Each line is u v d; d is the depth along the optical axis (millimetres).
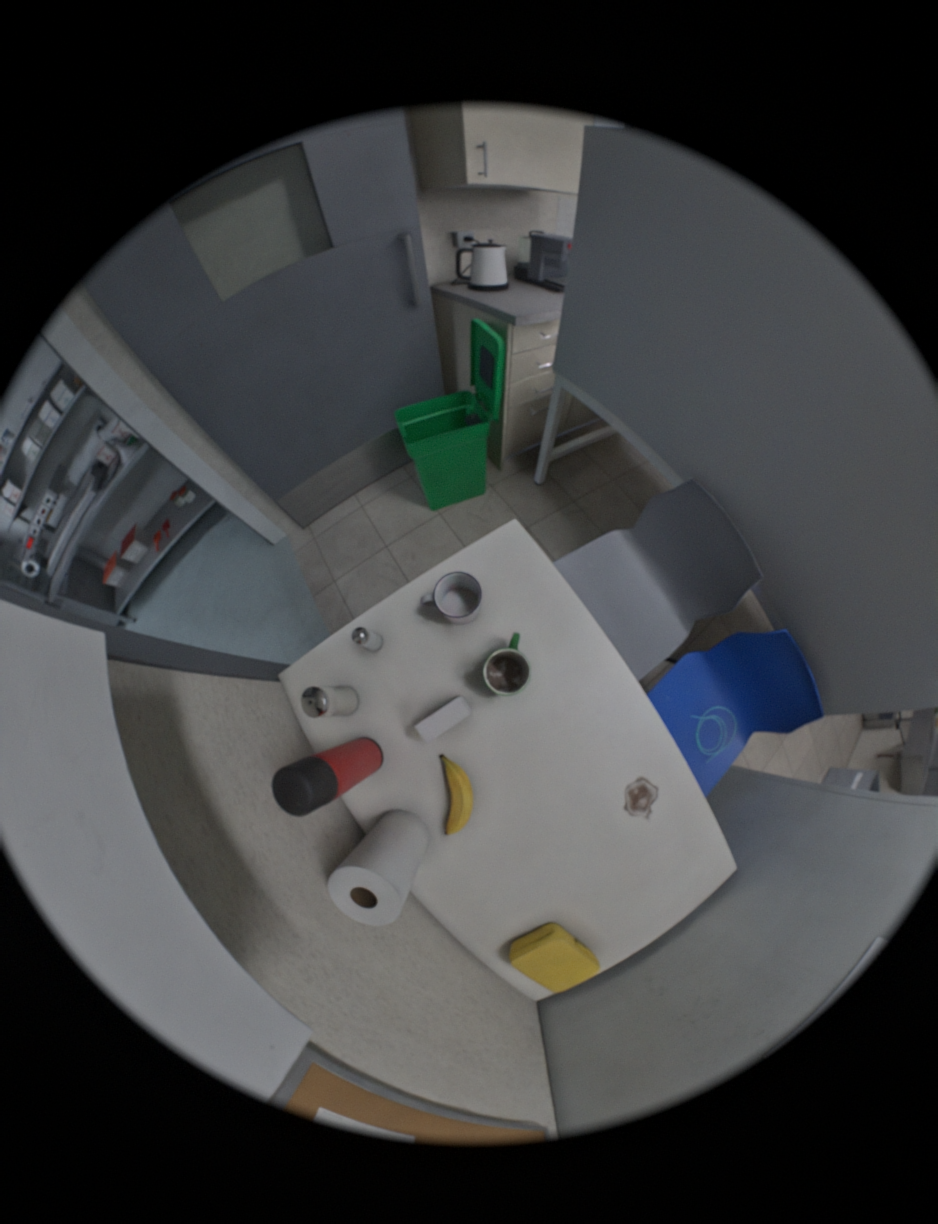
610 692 558
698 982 205
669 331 406
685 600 842
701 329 335
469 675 578
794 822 402
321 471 1271
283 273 379
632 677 562
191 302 263
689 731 802
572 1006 319
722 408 447
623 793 509
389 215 327
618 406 732
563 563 914
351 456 1308
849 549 309
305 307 544
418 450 1060
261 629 1407
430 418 1175
